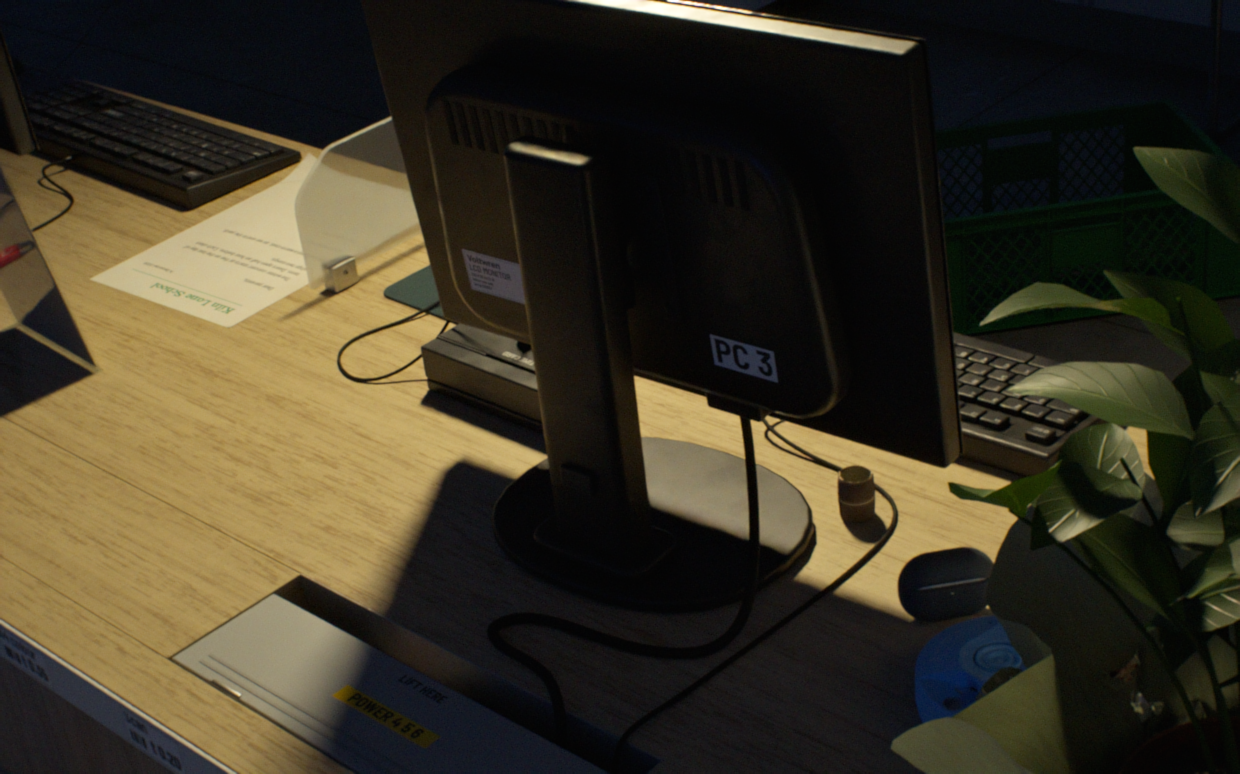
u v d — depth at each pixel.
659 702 1.205
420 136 1.377
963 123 4.342
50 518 1.475
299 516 1.440
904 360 1.192
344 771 1.178
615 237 1.204
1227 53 4.406
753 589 1.258
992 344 1.516
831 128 1.125
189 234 1.921
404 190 1.959
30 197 2.056
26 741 1.487
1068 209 3.384
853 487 1.338
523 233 1.221
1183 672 0.970
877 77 1.082
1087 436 0.873
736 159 1.140
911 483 1.390
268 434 1.553
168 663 1.295
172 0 5.834
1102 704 0.960
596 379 1.240
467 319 1.464
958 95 4.490
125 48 5.476
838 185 1.147
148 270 1.856
